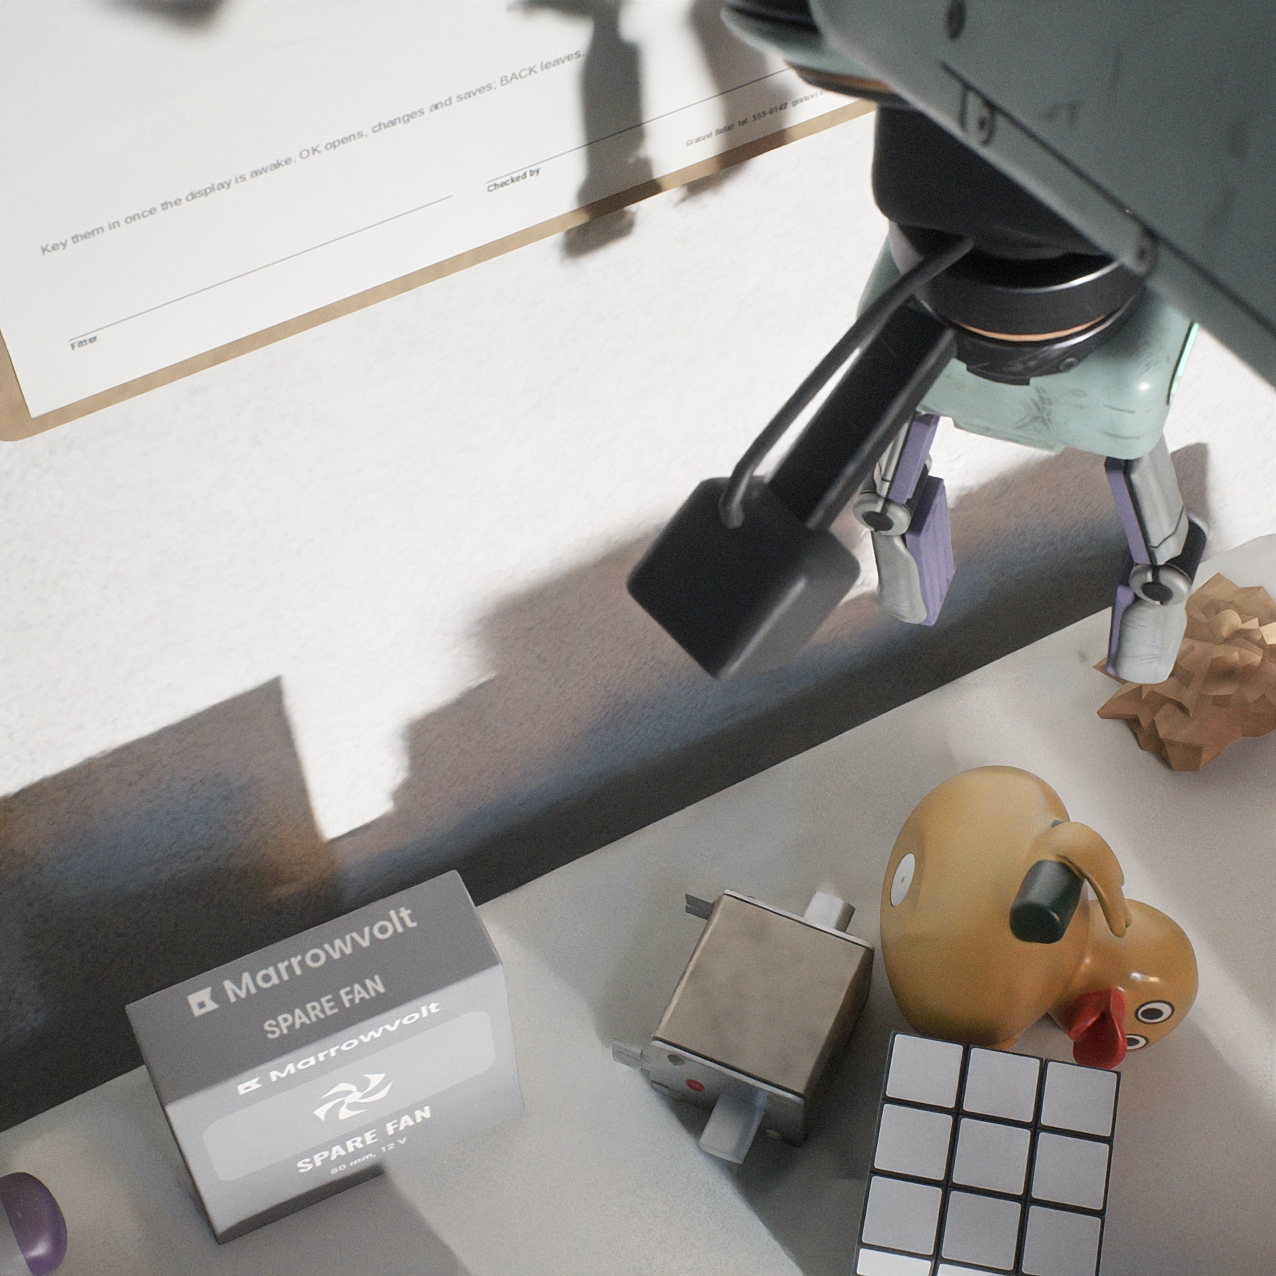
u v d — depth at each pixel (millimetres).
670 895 722
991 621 846
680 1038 666
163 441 578
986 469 769
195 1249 666
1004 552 814
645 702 774
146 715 654
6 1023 733
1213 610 736
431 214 537
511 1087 670
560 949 713
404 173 524
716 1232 666
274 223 517
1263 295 198
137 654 633
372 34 491
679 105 547
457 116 519
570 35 516
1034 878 641
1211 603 737
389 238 536
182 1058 601
